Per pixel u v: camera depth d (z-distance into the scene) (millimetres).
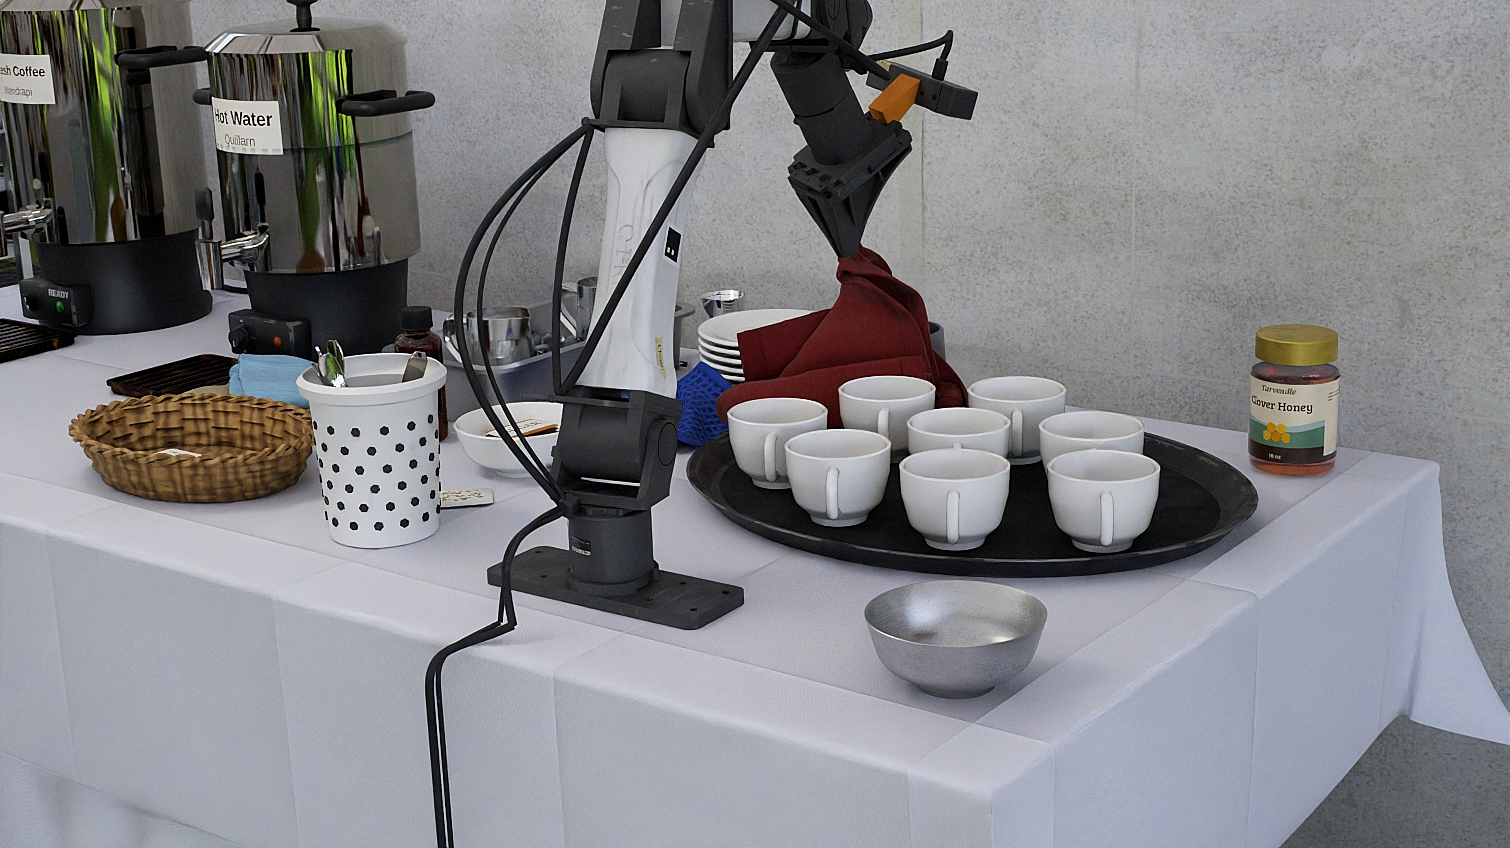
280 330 2211
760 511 1717
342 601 1559
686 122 1529
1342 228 1947
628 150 1535
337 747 1585
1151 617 1477
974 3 2114
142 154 2393
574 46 2447
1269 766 1588
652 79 1530
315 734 1597
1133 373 2111
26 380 2243
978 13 2114
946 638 1412
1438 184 1877
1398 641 1831
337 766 1591
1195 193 2023
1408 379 1941
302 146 2155
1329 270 1965
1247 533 1642
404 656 1511
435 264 2684
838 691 1368
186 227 2454
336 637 1553
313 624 1565
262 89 2142
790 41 1781
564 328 2255
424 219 2674
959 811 1241
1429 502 1814
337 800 1602
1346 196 1936
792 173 1875
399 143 2221
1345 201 1938
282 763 1632
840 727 1313
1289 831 1652
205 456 1764
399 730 1535
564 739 1430
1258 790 1576
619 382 1518
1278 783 1611
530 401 2013
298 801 1632
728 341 1991
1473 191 1859
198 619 1652
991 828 1226
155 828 1789
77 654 1769
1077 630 1457
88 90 2352
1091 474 1640
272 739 1632
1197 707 1452
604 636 1475
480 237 1493
